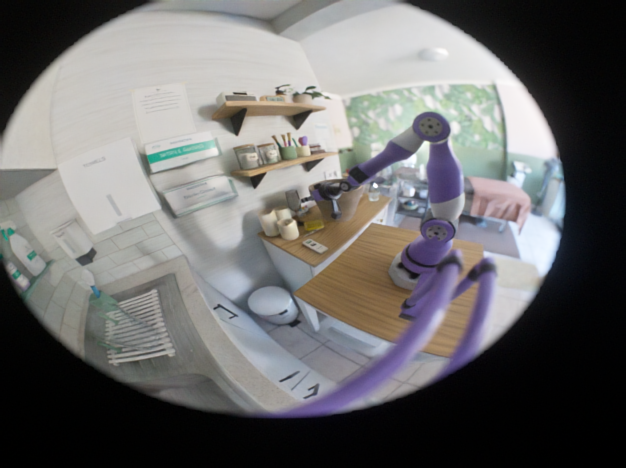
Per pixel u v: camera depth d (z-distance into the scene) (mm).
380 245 449
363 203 857
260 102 469
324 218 784
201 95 473
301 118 722
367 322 205
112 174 314
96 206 296
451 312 128
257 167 594
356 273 364
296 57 643
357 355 394
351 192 581
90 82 169
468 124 1219
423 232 229
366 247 460
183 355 138
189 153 469
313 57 1054
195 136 463
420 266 231
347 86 2072
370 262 390
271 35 479
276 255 753
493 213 777
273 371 156
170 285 389
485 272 50
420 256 235
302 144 739
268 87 624
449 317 119
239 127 566
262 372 112
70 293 179
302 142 737
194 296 346
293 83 697
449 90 1088
